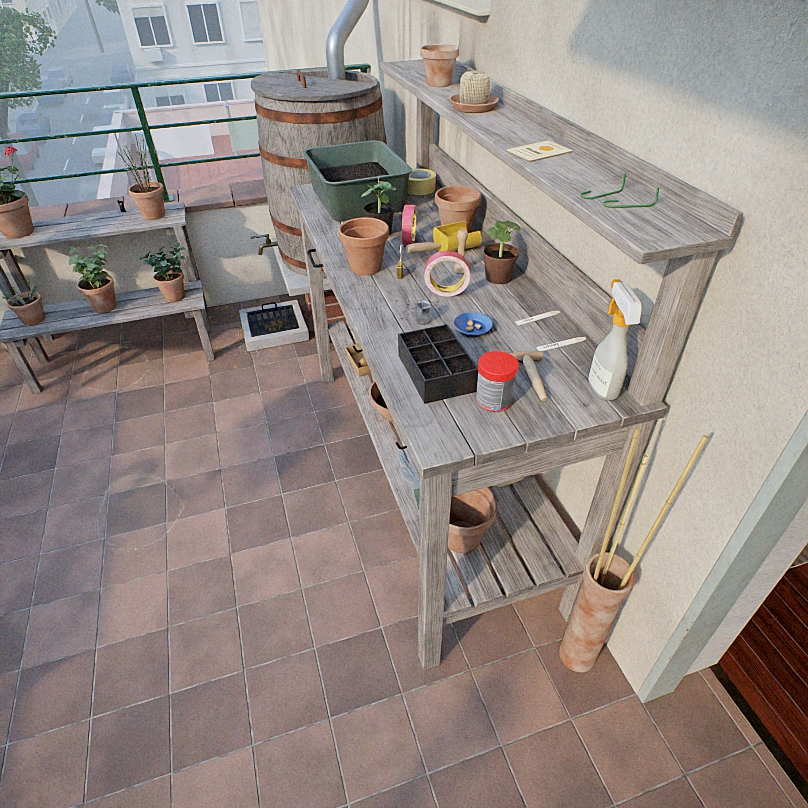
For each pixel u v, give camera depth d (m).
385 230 1.544
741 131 0.892
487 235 1.740
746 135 0.885
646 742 1.473
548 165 1.159
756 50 0.840
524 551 1.578
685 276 0.966
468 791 1.396
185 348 2.784
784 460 0.945
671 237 0.911
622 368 1.112
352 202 1.788
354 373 2.175
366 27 2.601
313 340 2.825
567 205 1.040
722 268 0.982
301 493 2.099
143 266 2.828
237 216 2.819
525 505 1.702
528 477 1.778
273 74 2.322
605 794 1.388
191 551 1.917
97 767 1.441
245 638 1.690
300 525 1.992
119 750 1.470
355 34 2.791
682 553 1.247
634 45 1.067
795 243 0.846
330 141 2.173
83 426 2.377
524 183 1.556
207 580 1.834
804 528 1.189
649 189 1.057
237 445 2.287
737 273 0.955
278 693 1.572
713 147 0.948
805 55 0.775
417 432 1.102
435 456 1.055
